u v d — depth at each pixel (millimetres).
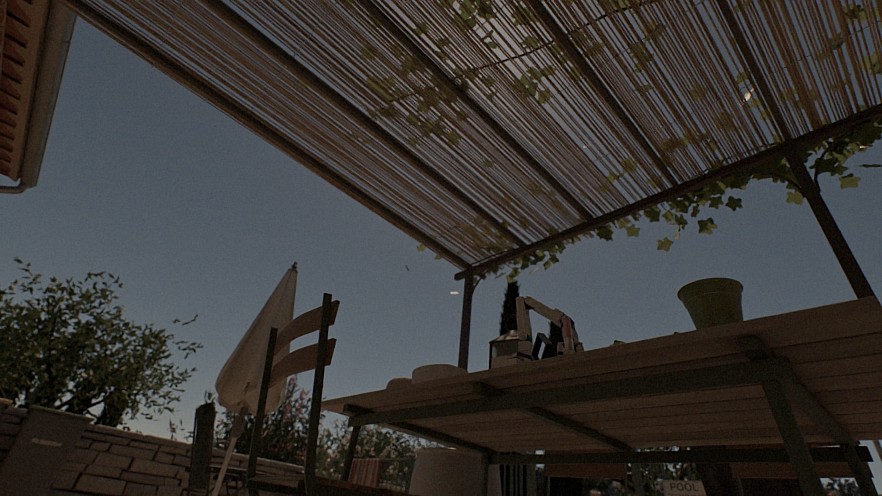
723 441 1345
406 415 1340
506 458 1844
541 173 2938
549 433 1536
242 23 2354
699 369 811
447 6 2267
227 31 2460
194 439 4190
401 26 2299
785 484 1907
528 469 4143
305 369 1101
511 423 1477
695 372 814
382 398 1398
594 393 937
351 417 1546
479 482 2036
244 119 2914
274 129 3029
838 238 2067
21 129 3532
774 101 2345
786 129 2411
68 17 2660
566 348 1034
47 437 4042
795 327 696
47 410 4078
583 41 2223
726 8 1958
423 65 2462
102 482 4679
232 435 3493
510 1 2113
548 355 1060
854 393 898
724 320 808
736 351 796
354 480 5893
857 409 974
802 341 733
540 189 3151
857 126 2256
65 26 2711
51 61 2933
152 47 2612
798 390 853
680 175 2854
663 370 915
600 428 1391
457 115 2710
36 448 3970
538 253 3736
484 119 2641
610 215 3129
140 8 2418
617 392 902
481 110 2615
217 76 2725
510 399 1088
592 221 3225
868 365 780
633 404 1138
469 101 2551
